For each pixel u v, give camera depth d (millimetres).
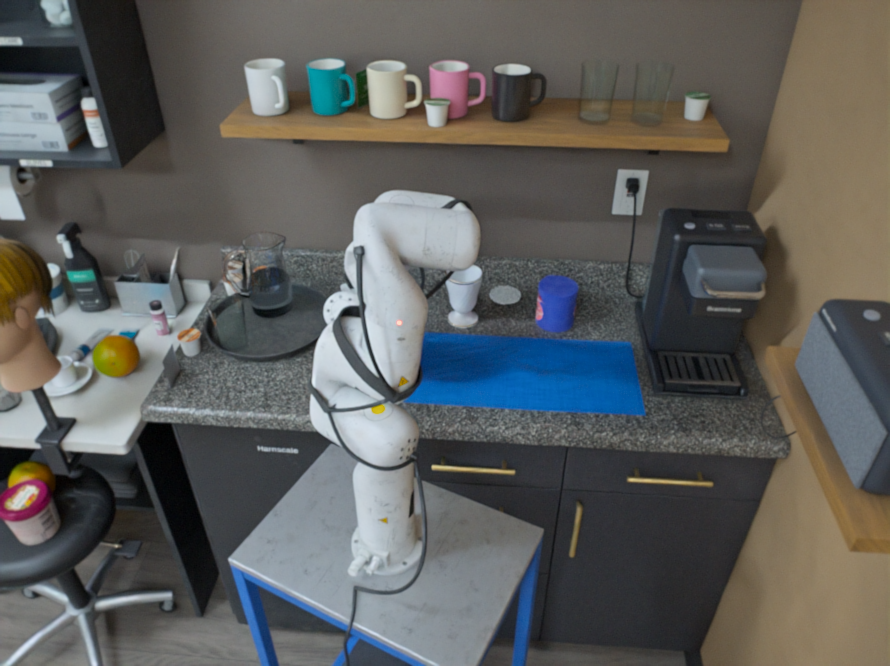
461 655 1044
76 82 1520
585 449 1430
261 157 1682
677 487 1473
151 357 1729
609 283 1777
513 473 1441
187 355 1575
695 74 1484
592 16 1435
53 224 1843
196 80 1584
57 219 1833
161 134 1668
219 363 1552
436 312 1708
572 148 1603
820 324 898
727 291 1260
